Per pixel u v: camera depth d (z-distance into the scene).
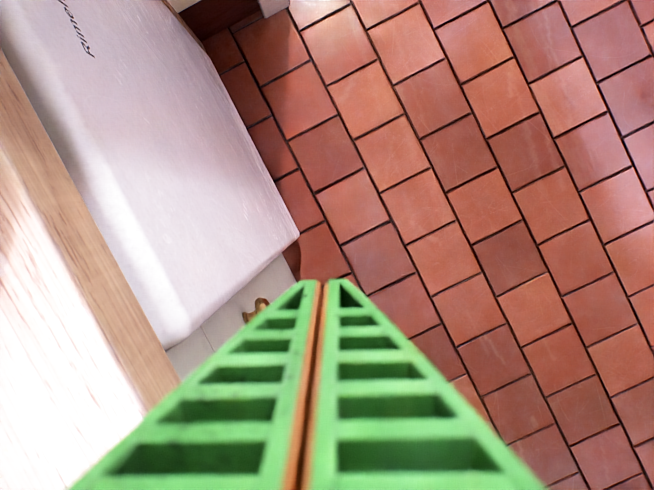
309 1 1.042
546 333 1.091
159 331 0.238
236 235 0.443
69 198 0.202
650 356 1.089
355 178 1.073
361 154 1.068
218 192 0.458
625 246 1.069
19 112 0.197
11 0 0.232
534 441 1.114
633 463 1.112
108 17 0.382
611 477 1.116
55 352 0.179
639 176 1.058
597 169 1.056
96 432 0.182
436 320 1.095
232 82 1.062
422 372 0.069
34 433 0.182
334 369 0.072
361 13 1.041
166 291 0.241
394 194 1.073
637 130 1.055
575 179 1.060
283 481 0.051
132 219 0.242
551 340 1.092
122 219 0.237
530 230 1.073
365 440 0.056
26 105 0.205
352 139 1.074
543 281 1.081
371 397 0.065
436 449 0.056
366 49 1.048
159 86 0.436
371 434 0.056
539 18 1.032
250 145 0.939
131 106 0.327
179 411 0.066
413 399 0.065
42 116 0.231
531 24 1.034
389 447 0.056
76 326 0.178
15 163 0.177
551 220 1.068
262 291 0.621
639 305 1.080
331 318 0.091
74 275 0.179
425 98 1.053
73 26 0.293
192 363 0.322
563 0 1.027
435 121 1.057
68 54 0.263
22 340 0.179
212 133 0.586
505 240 1.075
